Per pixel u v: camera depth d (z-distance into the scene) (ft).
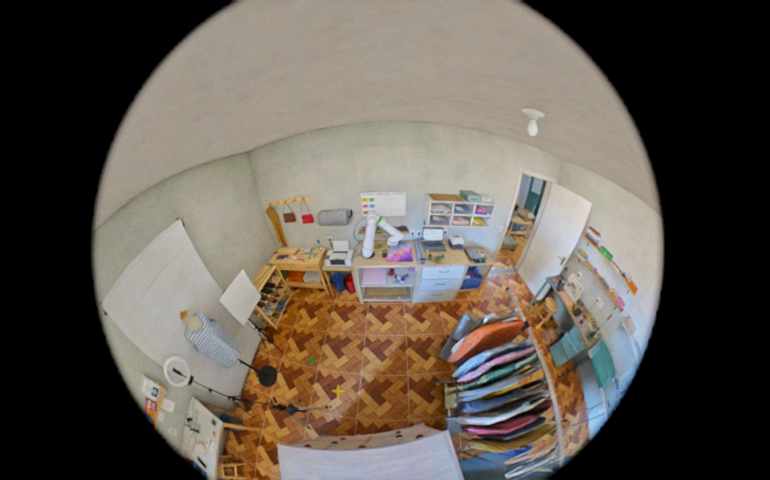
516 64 0.471
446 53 0.715
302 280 9.189
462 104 2.254
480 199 6.134
